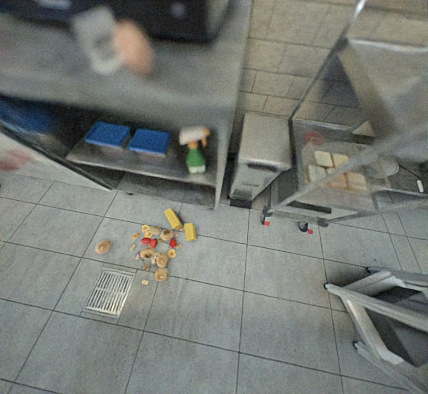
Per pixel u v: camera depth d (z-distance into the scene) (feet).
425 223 3.515
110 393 2.117
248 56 1.915
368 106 1.085
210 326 2.497
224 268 2.903
